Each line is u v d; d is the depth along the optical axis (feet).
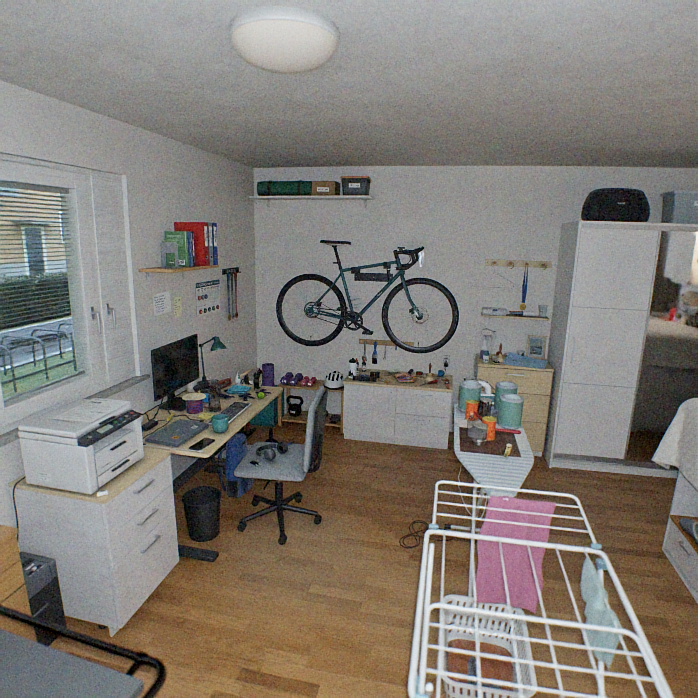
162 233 10.551
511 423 7.965
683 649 7.036
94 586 7.007
